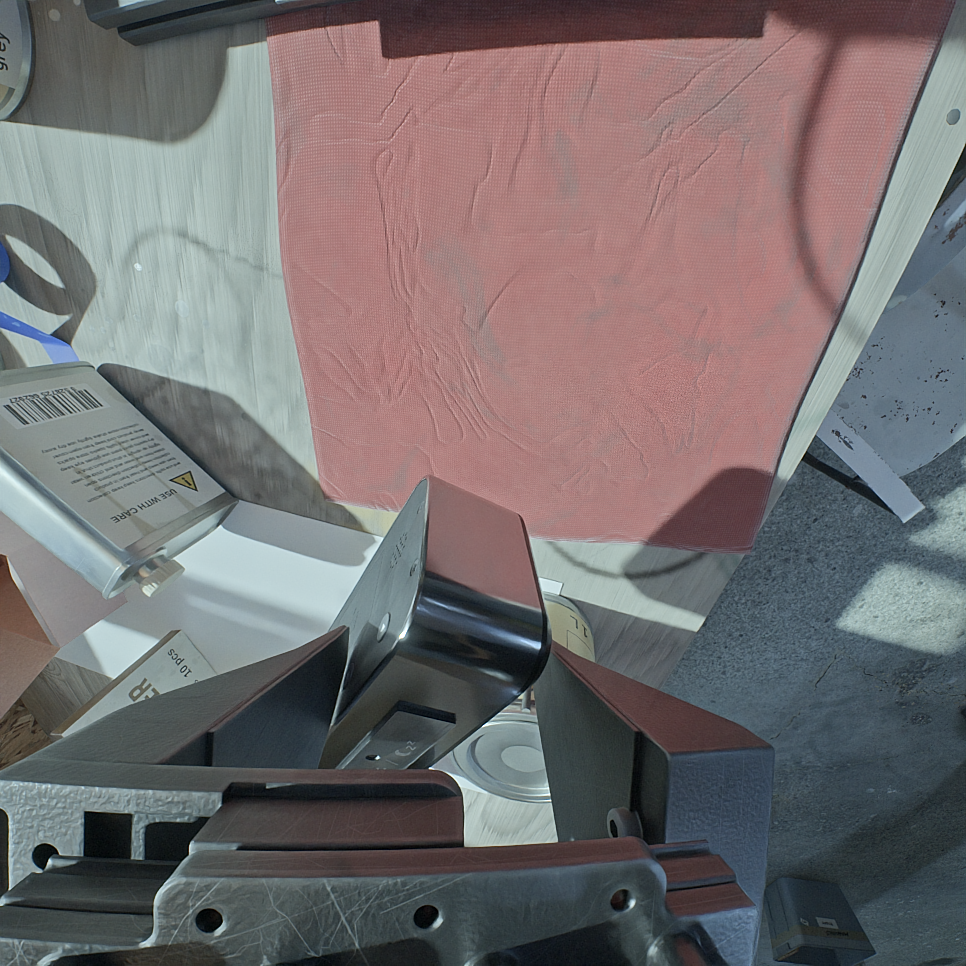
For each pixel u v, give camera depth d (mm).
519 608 104
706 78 178
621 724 69
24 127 232
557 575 334
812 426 247
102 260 268
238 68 205
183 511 298
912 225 191
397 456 304
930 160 177
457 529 115
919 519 1216
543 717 112
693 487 278
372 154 216
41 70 215
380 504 326
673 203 205
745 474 267
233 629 442
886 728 1671
